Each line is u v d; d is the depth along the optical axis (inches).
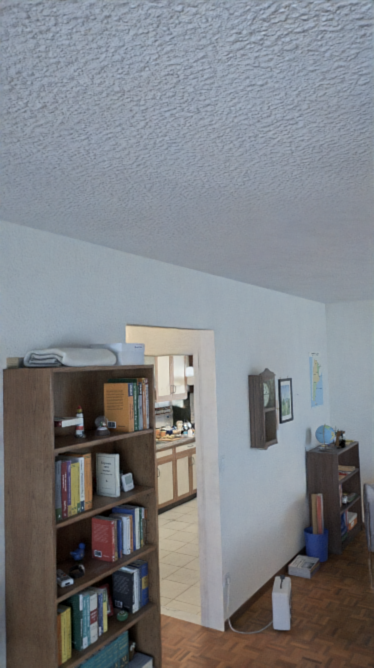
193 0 36.91
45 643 80.88
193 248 117.66
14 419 86.25
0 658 85.42
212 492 151.58
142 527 103.49
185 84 48.05
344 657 133.66
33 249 96.12
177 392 300.40
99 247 111.78
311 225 100.43
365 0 37.45
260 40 41.77
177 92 49.43
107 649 91.75
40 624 81.59
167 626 152.06
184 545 218.81
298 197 82.74
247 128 57.56
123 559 96.67
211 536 151.33
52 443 81.80
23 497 84.53
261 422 167.72
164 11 37.98
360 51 43.68
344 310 241.26
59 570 90.35
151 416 105.23
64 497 85.48
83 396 103.43
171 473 271.75
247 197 81.96
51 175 69.97
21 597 84.08
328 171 71.60
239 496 160.96
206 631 148.58
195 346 156.15
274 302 193.49
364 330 236.16
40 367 88.09
